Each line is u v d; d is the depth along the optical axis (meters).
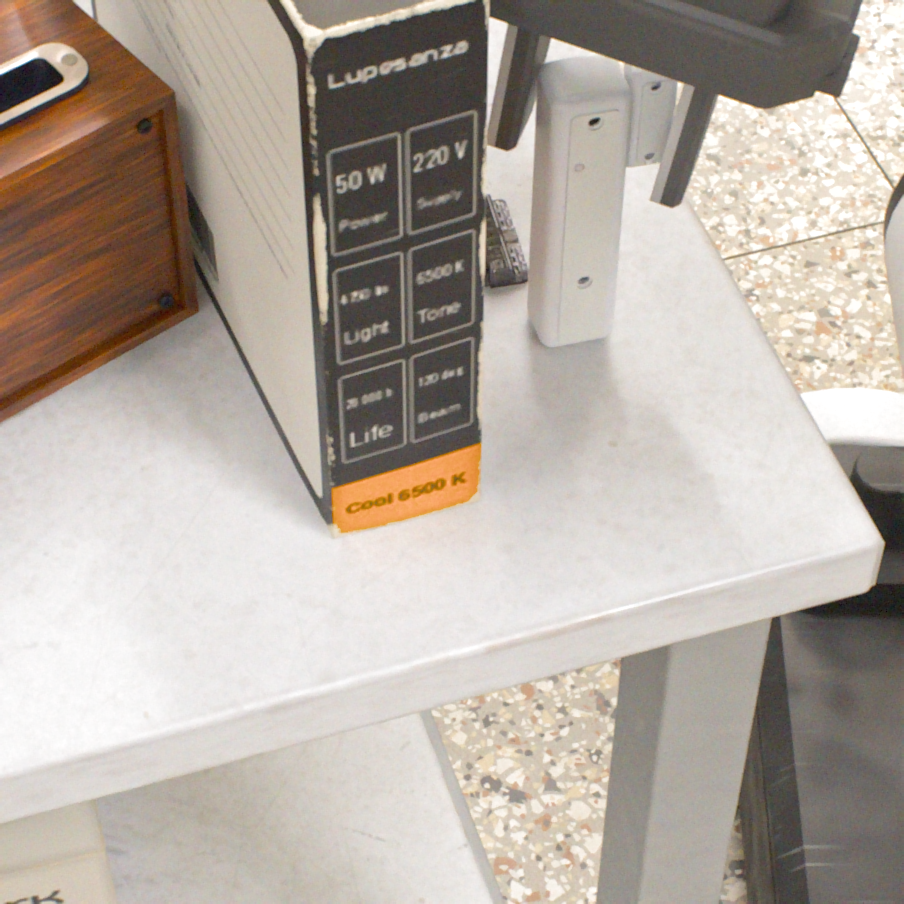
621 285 0.742
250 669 0.646
